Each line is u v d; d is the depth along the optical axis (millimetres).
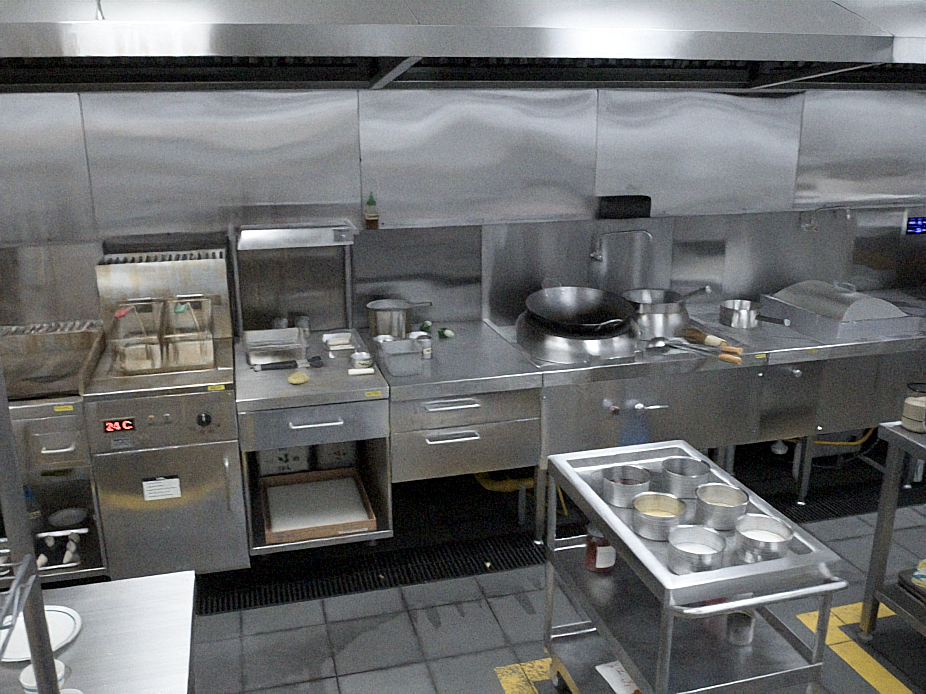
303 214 3744
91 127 3420
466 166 3876
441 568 3343
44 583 3240
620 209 4028
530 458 3312
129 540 2956
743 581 1828
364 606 3092
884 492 2701
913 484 4025
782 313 4081
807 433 3644
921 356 3691
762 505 2138
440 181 3864
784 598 1783
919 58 3206
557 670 2586
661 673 1850
